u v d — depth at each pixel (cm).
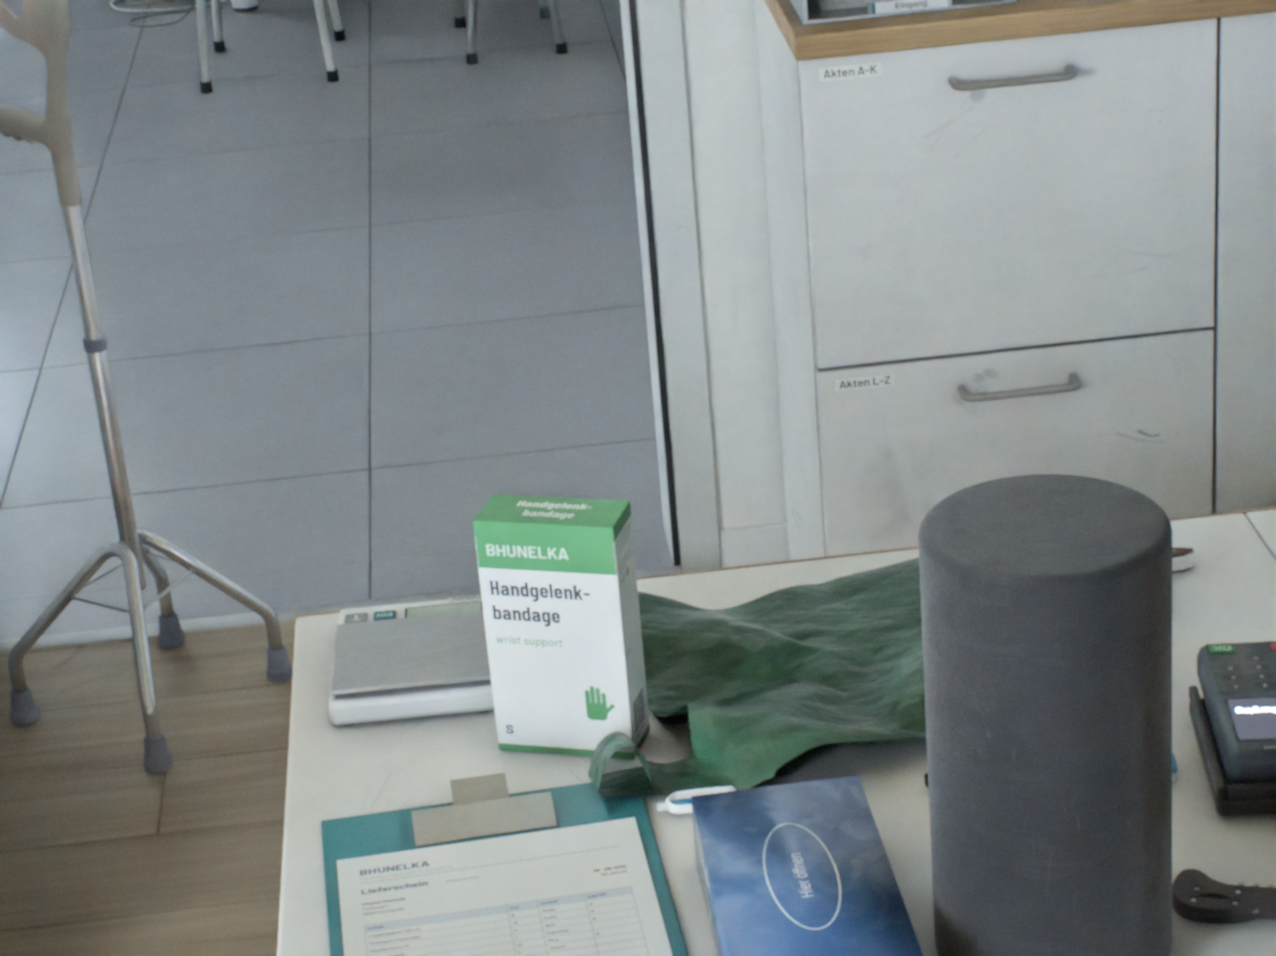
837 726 195.8
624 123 599.1
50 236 558.2
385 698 207.3
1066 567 157.2
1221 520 229.2
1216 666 197.1
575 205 550.4
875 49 318.8
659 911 181.4
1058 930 165.8
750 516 392.9
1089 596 156.7
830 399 337.5
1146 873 166.4
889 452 341.1
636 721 200.4
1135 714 161.3
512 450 440.1
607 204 549.4
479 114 614.0
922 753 198.2
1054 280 333.9
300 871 190.1
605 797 195.4
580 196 555.4
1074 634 157.5
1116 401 341.2
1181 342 338.7
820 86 321.2
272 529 419.5
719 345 381.8
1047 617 157.1
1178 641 210.6
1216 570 221.0
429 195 563.6
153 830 340.6
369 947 180.2
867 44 318.5
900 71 321.4
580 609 196.1
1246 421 343.9
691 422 385.0
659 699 207.8
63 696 375.0
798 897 172.4
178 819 342.6
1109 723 160.5
